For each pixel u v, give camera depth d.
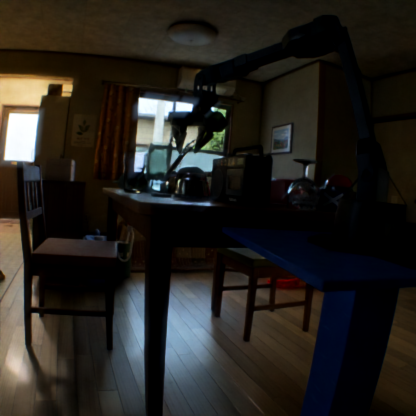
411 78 3.526
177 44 3.763
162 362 0.825
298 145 4.221
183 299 2.262
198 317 1.958
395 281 0.348
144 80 4.411
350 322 0.533
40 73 3.881
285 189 1.326
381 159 0.577
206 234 0.849
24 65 3.782
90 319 1.744
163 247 0.794
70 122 4.117
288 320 1.993
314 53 0.689
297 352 1.558
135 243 3.059
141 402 1.068
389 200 3.940
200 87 0.824
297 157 4.237
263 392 1.196
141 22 3.168
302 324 1.933
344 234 0.555
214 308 2.075
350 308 0.537
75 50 3.916
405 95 3.638
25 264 1.294
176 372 1.309
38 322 1.588
